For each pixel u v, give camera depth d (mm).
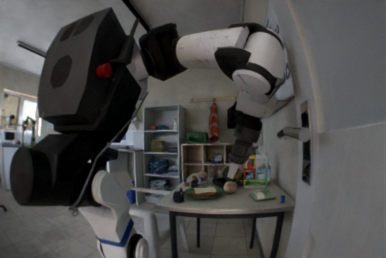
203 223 1822
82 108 287
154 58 407
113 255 429
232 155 528
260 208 575
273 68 271
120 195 412
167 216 1189
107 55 340
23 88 2333
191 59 359
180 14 1764
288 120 747
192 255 1163
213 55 309
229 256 1114
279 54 278
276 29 698
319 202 183
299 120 297
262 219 1215
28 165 174
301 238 219
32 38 1476
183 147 2577
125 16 1686
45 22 1301
